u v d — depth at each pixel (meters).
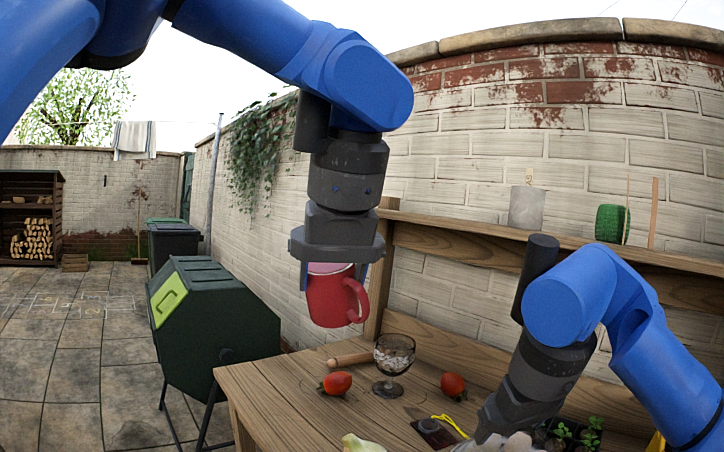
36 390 0.800
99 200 3.555
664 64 0.354
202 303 0.909
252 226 1.880
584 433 0.381
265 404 0.555
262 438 0.446
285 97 1.450
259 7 0.177
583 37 0.505
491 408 0.294
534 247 0.255
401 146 0.991
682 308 0.333
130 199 3.959
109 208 3.706
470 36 0.736
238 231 2.076
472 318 0.791
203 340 0.918
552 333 0.200
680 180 0.376
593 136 0.544
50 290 2.101
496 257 0.688
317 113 0.272
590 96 0.534
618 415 0.397
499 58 0.711
